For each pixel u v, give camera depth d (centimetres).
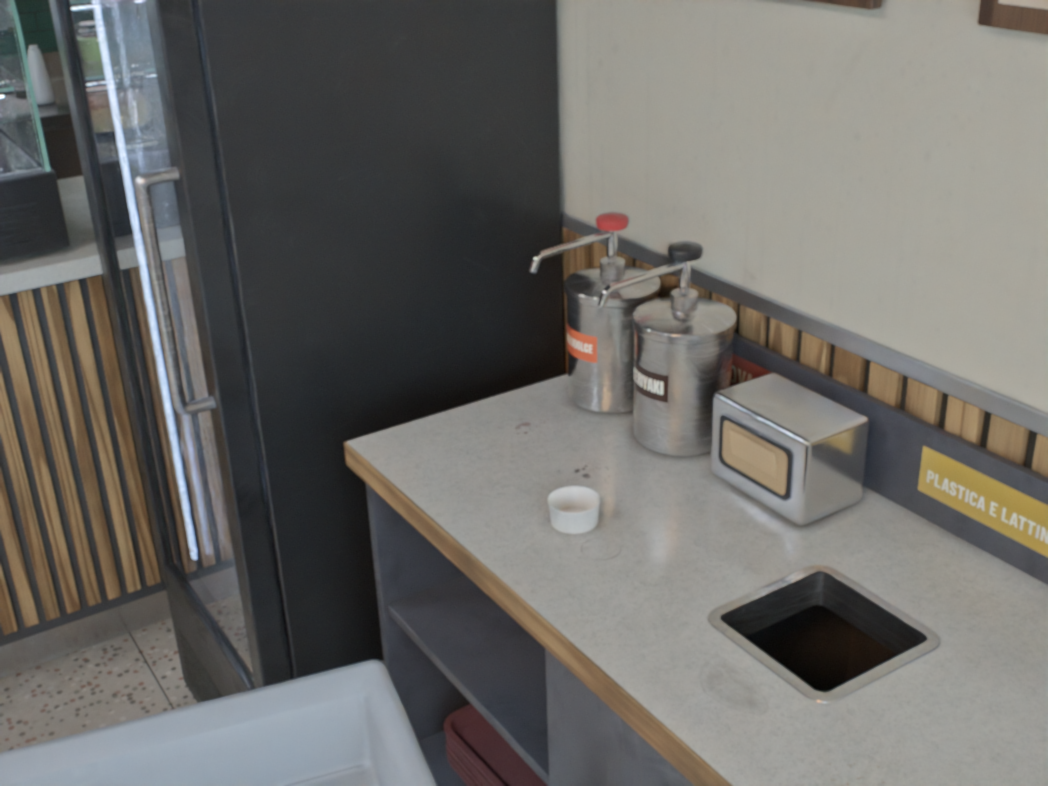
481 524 150.5
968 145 131.8
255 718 109.4
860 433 146.7
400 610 182.3
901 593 134.5
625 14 176.0
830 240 153.0
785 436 144.8
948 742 113.2
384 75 175.9
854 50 141.8
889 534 145.3
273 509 191.6
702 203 172.3
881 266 146.9
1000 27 121.8
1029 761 110.6
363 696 111.8
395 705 108.2
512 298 202.3
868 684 121.0
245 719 109.2
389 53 175.1
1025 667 122.5
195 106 162.7
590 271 176.9
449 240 191.7
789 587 137.0
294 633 202.2
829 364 159.5
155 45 160.3
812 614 159.0
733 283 170.7
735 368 171.4
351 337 188.2
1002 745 112.6
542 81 190.7
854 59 142.1
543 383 186.6
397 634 186.8
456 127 185.3
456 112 184.4
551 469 162.4
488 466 163.7
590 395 176.2
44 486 261.7
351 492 198.5
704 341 156.7
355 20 170.6
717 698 119.9
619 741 125.5
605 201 192.5
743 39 156.8
